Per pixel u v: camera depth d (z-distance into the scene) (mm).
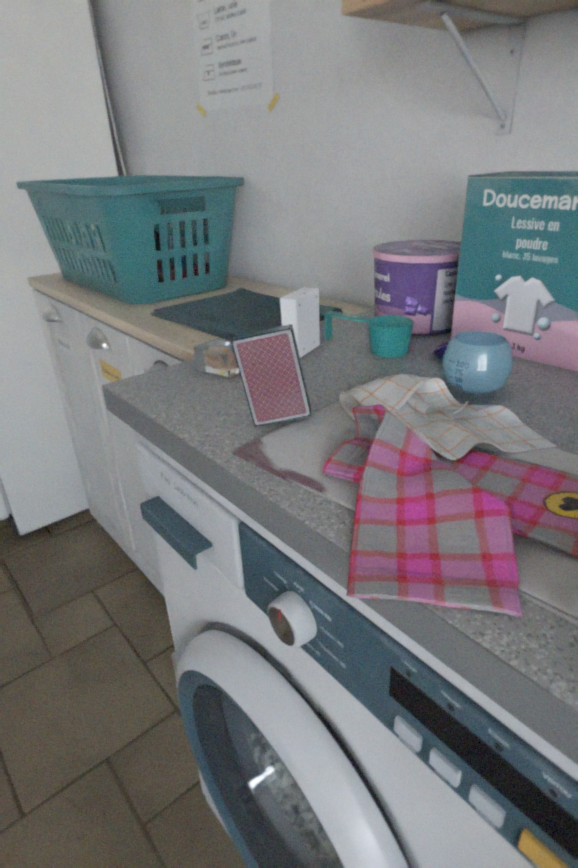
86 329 1279
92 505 1815
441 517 391
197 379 682
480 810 375
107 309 1171
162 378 689
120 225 1093
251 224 1355
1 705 1301
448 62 848
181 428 561
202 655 642
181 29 1320
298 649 532
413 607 341
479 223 690
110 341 1183
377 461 440
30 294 1607
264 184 1269
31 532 1897
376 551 374
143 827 1057
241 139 1280
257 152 1252
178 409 603
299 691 580
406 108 928
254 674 571
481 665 310
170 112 1468
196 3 1247
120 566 1724
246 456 503
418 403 555
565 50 724
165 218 1136
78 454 1735
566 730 278
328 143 1083
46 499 1853
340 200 1106
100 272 1244
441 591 339
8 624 1526
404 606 348
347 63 989
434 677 376
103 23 1581
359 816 487
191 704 754
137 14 1439
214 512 571
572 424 541
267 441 525
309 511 425
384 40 919
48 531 1901
